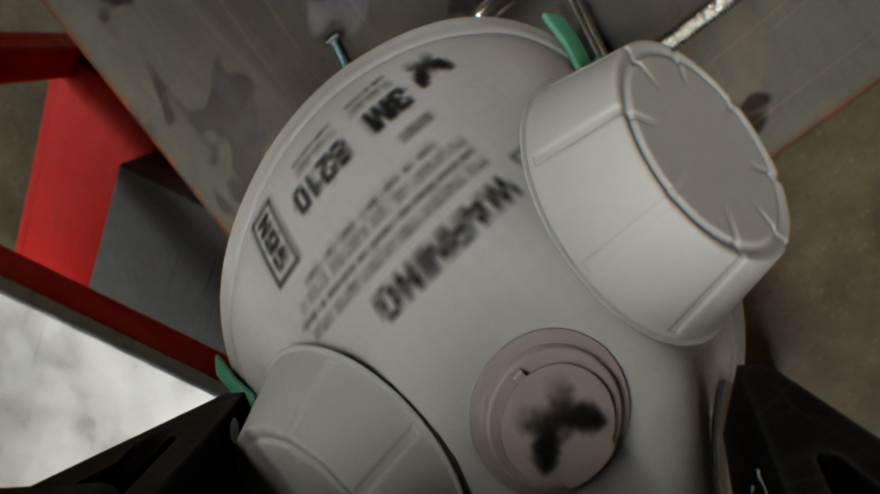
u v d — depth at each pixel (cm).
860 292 103.8
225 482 12.5
